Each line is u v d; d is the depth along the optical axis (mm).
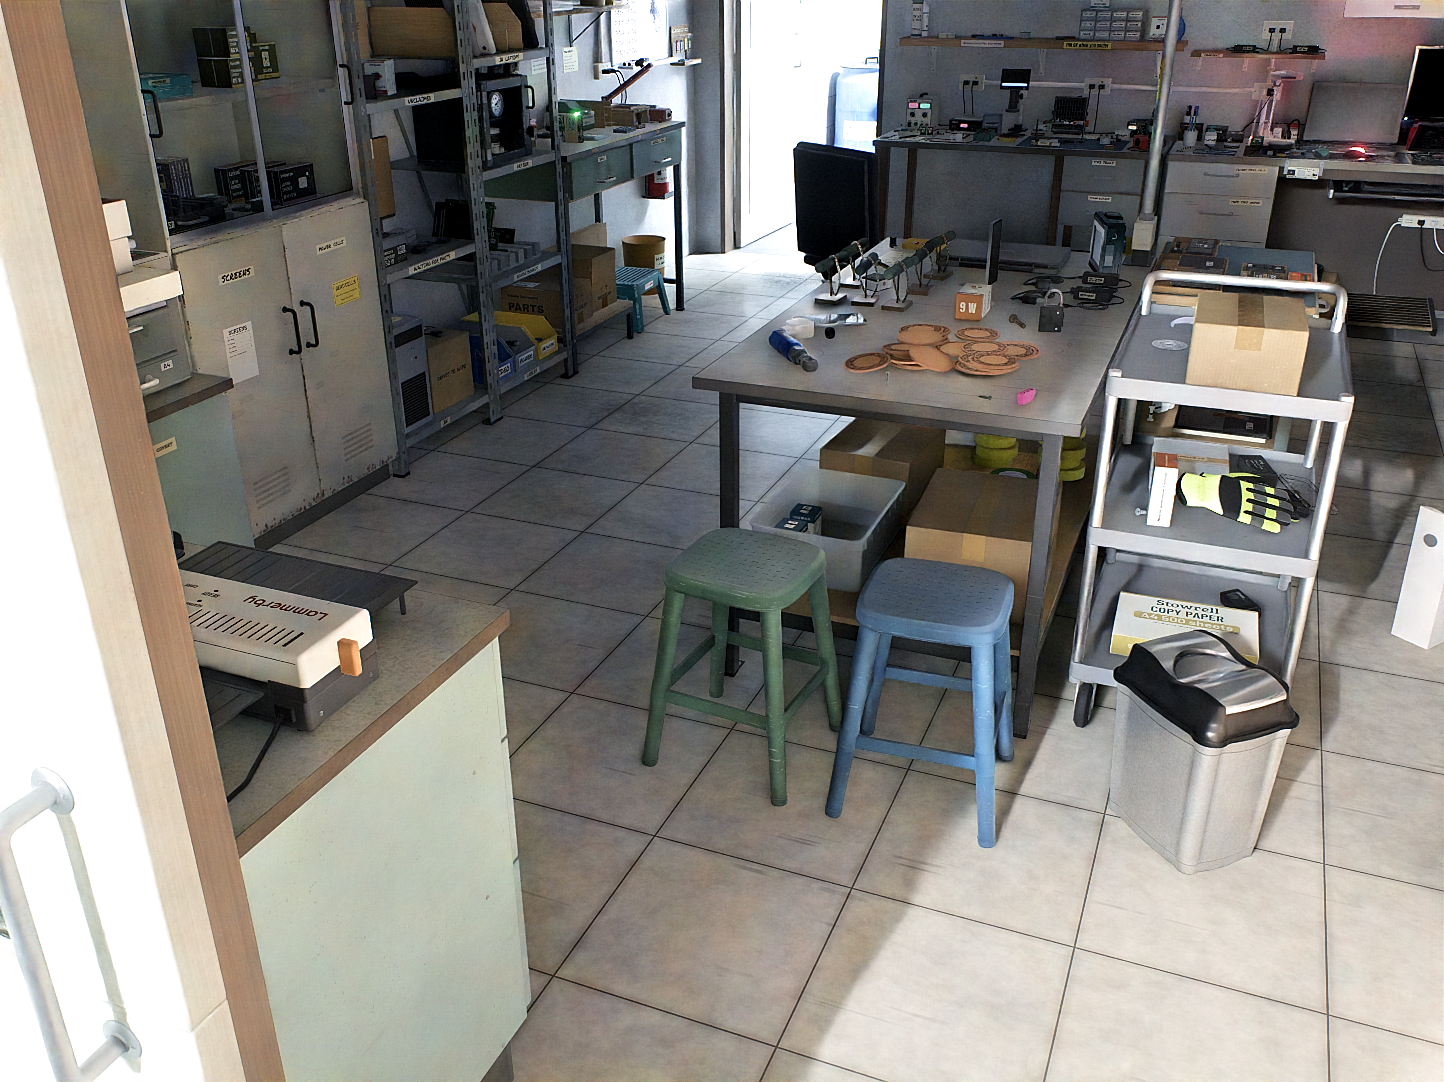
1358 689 2930
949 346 2814
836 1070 1950
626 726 2814
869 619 2343
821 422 4593
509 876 1819
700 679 2992
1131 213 5637
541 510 3895
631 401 4820
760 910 2275
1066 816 2513
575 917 2262
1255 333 2357
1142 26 5736
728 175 6970
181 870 769
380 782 1480
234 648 1396
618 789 2604
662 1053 1983
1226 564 2499
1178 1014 2047
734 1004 2073
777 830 2480
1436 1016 2039
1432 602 3045
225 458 3139
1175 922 2239
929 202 6559
